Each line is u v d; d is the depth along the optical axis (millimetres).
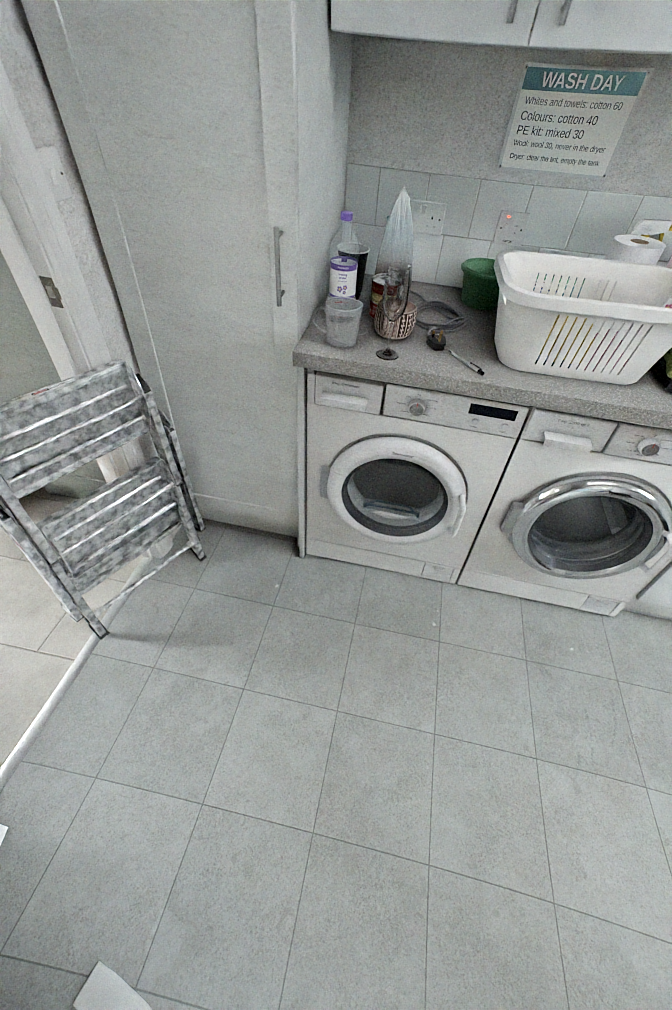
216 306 1142
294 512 1632
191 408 1394
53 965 985
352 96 1228
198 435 1468
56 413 1116
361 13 902
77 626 1501
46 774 1208
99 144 946
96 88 885
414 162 1297
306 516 1605
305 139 924
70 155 986
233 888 1073
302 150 917
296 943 1020
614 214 1286
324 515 1581
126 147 940
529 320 1003
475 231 1377
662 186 1236
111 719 1308
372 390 1189
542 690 1459
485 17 875
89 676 1390
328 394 1209
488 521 1444
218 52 812
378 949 1023
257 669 1441
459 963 1019
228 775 1229
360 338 1181
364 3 893
